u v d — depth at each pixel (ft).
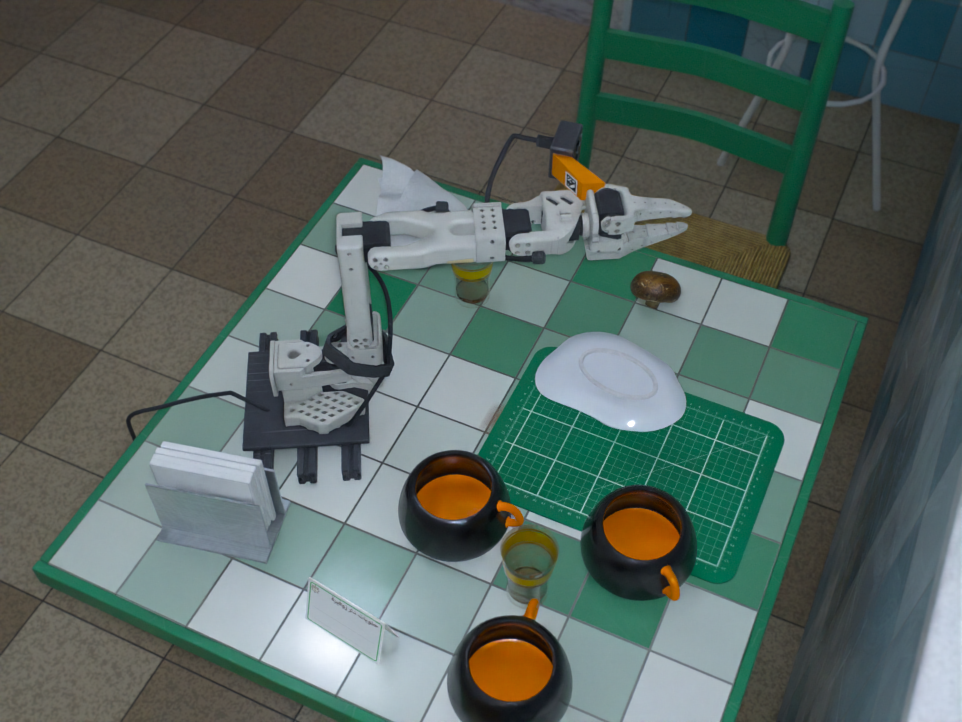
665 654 3.625
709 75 5.746
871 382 7.396
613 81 9.376
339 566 3.824
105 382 7.405
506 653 3.588
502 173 8.670
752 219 8.351
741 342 4.439
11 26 9.870
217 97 9.252
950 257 5.565
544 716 3.351
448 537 3.710
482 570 3.814
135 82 9.377
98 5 10.065
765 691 6.082
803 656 5.751
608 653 3.627
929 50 8.686
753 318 4.517
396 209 4.860
